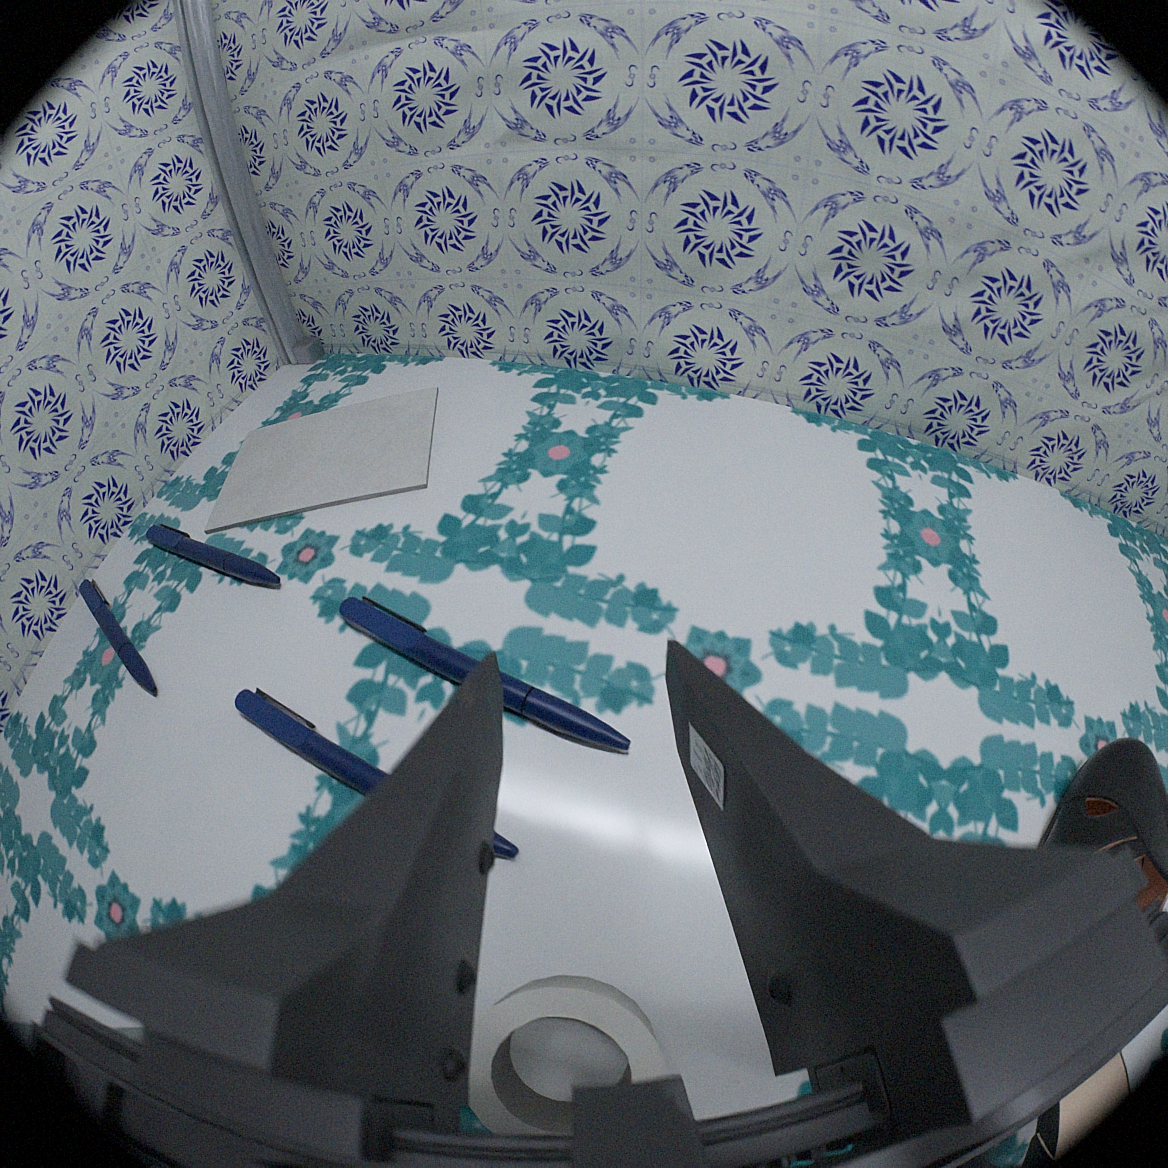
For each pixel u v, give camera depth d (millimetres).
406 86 187
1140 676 174
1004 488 256
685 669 88
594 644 206
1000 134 126
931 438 275
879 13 105
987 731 171
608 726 176
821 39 127
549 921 144
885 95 138
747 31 135
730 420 290
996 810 151
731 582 221
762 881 61
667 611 214
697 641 205
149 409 257
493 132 207
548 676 198
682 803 167
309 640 209
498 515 249
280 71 174
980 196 156
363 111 201
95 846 141
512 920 144
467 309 310
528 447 279
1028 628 198
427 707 191
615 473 264
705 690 82
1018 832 144
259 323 329
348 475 269
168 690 192
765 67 148
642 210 229
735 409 297
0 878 114
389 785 63
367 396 324
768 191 200
